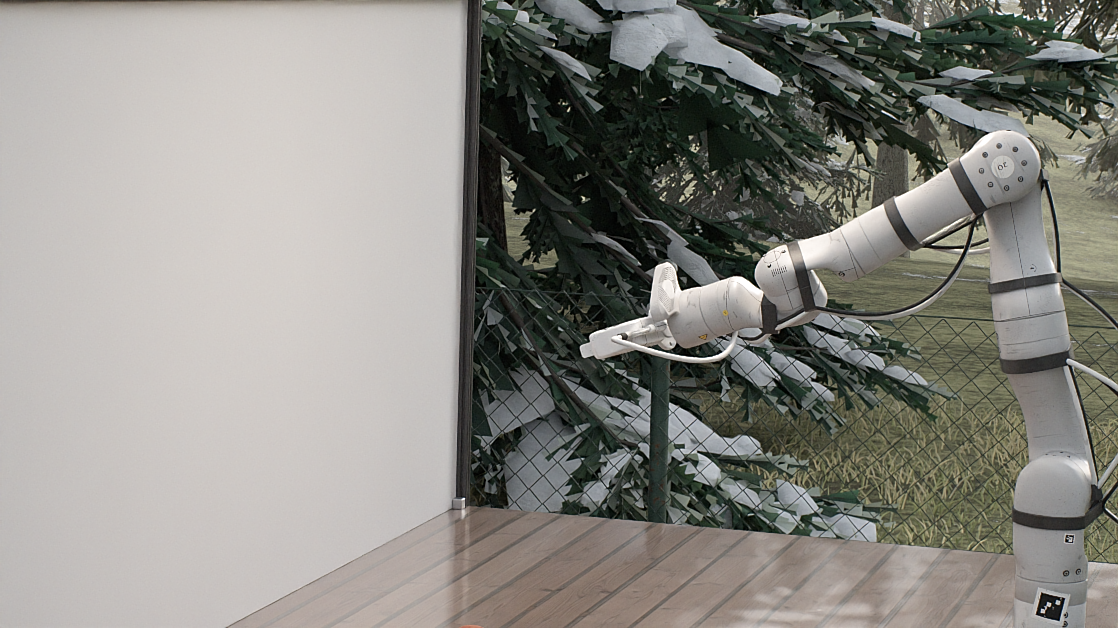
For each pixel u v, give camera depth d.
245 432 3.974
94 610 3.548
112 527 3.583
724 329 3.636
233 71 3.853
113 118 3.510
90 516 3.520
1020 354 3.526
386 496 4.544
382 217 4.444
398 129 4.488
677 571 4.407
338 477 4.333
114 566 3.595
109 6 3.479
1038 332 3.517
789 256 3.569
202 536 3.854
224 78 3.826
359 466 4.417
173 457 3.747
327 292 4.240
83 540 3.506
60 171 3.382
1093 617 4.172
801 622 4.086
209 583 3.887
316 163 4.164
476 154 4.808
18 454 3.326
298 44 4.068
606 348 3.632
